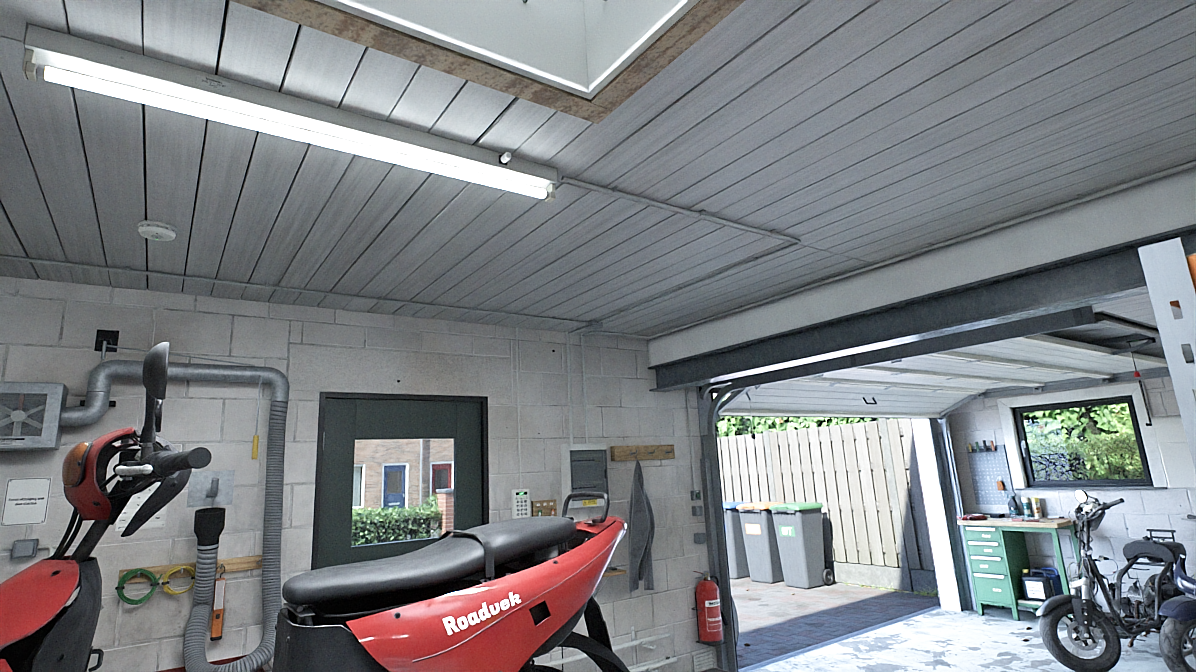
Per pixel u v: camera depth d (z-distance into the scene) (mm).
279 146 1758
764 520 8407
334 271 2802
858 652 5145
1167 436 5179
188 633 2588
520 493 3773
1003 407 6518
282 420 3027
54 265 2554
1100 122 1865
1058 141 1967
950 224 2625
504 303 3457
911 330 3065
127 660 2614
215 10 1250
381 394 3453
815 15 1355
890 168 2092
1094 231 2433
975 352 3945
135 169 1839
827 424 10859
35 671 987
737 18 1350
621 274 3070
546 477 3928
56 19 1251
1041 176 2211
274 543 2866
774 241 2718
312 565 3083
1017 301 2692
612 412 4330
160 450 1233
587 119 1664
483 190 2089
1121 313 3418
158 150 1746
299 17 1250
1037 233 2594
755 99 1653
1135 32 1467
